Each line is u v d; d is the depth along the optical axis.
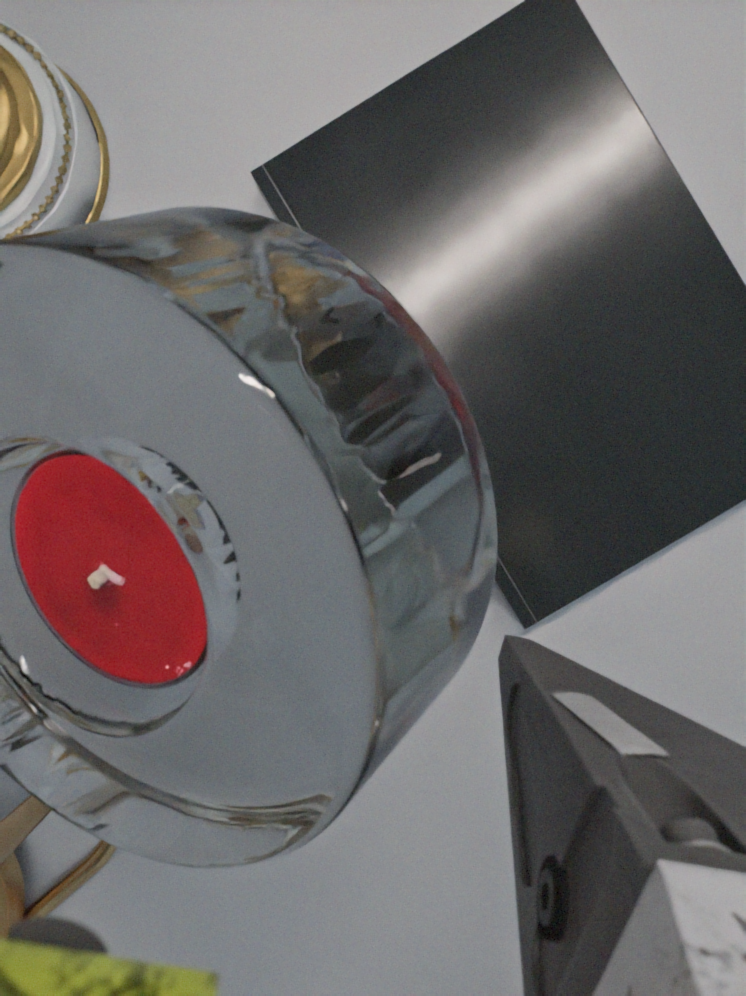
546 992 0.083
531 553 0.309
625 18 0.330
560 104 0.306
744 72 0.330
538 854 0.094
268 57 0.330
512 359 0.308
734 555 0.330
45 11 0.329
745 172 0.330
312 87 0.330
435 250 0.308
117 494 0.111
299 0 0.330
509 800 0.107
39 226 0.301
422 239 0.308
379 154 0.308
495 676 0.330
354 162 0.308
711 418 0.307
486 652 0.330
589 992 0.070
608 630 0.330
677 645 0.330
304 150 0.309
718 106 0.330
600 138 0.306
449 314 0.308
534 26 0.305
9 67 0.289
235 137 0.329
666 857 0.065
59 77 0.301
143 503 0.109
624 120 0.305
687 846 0.067
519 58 0.306
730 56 0.330
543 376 0.308
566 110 0.306
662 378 0.307
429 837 0.330
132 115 0.329
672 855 0.065
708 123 0.330
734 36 0.330
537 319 0.307
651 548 0.308
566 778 0.086
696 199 0.330
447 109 0.307
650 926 0.061
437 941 0.330
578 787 0.082
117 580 0.114
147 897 0.329
